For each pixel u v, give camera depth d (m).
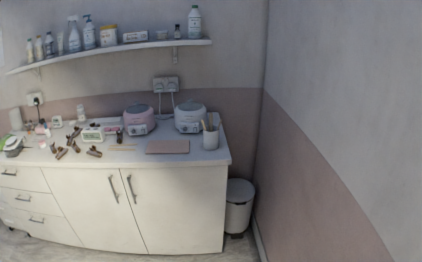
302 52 0.821
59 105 1.267
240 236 1.562
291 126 0.992
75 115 1.320
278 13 0.998
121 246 1.273
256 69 1.315
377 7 0.363
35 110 1.249
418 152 0.307
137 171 0.981
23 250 1.157
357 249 0.481
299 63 0.861
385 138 0.418
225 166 1.014
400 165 0.363
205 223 1.200
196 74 1.297
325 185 0.704
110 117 1.330
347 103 0.572
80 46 1.025
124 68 1.224
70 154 0.962
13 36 0.946
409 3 0.255
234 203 1.438
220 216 1.182
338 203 0.616
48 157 0.925
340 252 0.563
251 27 1.186
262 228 1.448
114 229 1.179
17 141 0.926
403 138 0.355
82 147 1.023
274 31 1.089
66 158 0.931
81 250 1.351
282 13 0.951
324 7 0.601
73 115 1.318
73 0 0.954
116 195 1.043
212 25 1.163
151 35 1.152
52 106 1.261
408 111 0.335
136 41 1.050
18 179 0.942
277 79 1.126
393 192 0.379
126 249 1.293
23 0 0.839
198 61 1.259
